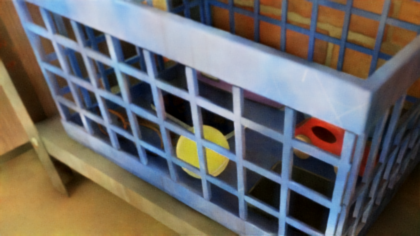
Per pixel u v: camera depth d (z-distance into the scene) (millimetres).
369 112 262
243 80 305
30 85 555
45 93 687
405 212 492
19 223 609
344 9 529
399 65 275
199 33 301
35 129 553
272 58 277
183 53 325
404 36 544
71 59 513
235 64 299
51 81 496
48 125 582
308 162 538
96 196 657
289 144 318
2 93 630
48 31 424
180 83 668
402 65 278
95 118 484
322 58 638
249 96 620
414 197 512
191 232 471
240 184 391
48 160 599
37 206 636
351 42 593
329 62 635
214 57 308
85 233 602
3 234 593
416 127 446
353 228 397
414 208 498
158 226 618
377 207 453
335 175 522
